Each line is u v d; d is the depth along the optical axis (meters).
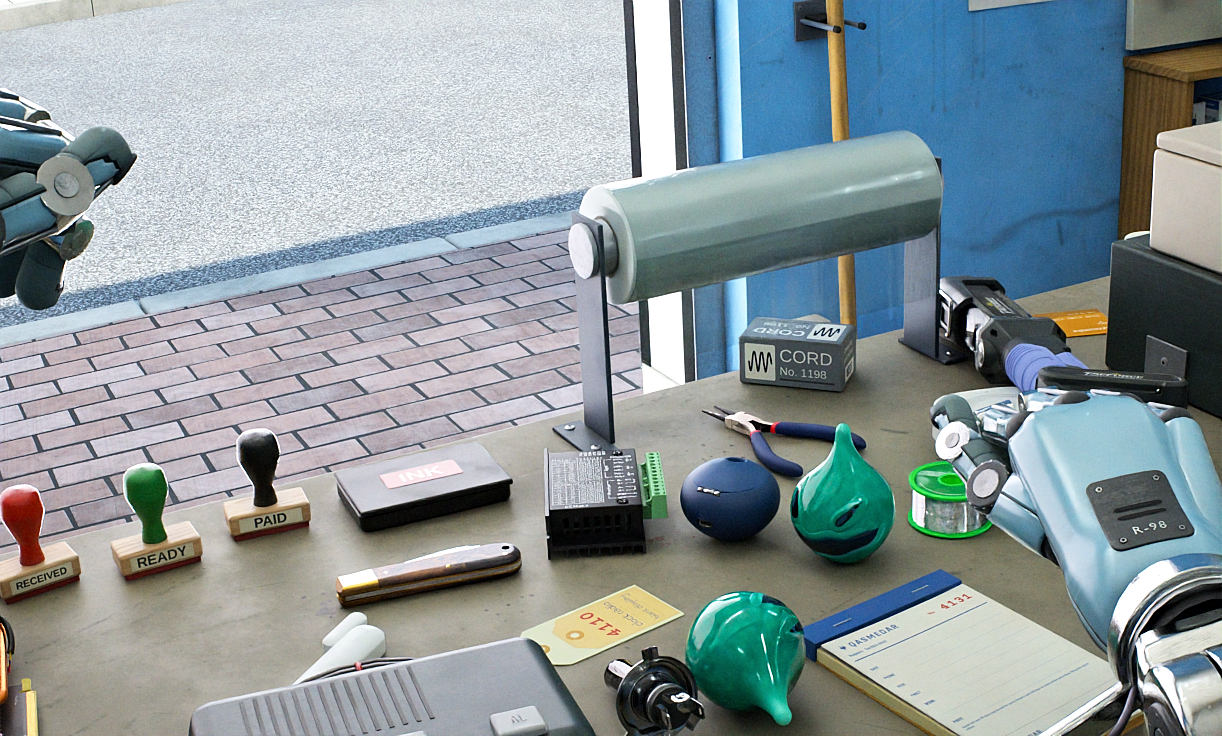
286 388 3.752
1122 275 1.166
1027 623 0.861
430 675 0.747
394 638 0.908
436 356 3.884
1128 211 2.810
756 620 0.795
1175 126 2.660
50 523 3.164
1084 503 0.647
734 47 2.394
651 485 0.996
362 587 0.937
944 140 2.608
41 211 0.458
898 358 1.246
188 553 0.995
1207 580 0.578
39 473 3.388
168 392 3.770
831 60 2.386
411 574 0.946
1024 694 0.799
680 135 2.507
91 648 0.911
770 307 2.553
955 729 0.777
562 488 1.004
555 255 4.544
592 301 1.099
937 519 0.977
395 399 3.651
